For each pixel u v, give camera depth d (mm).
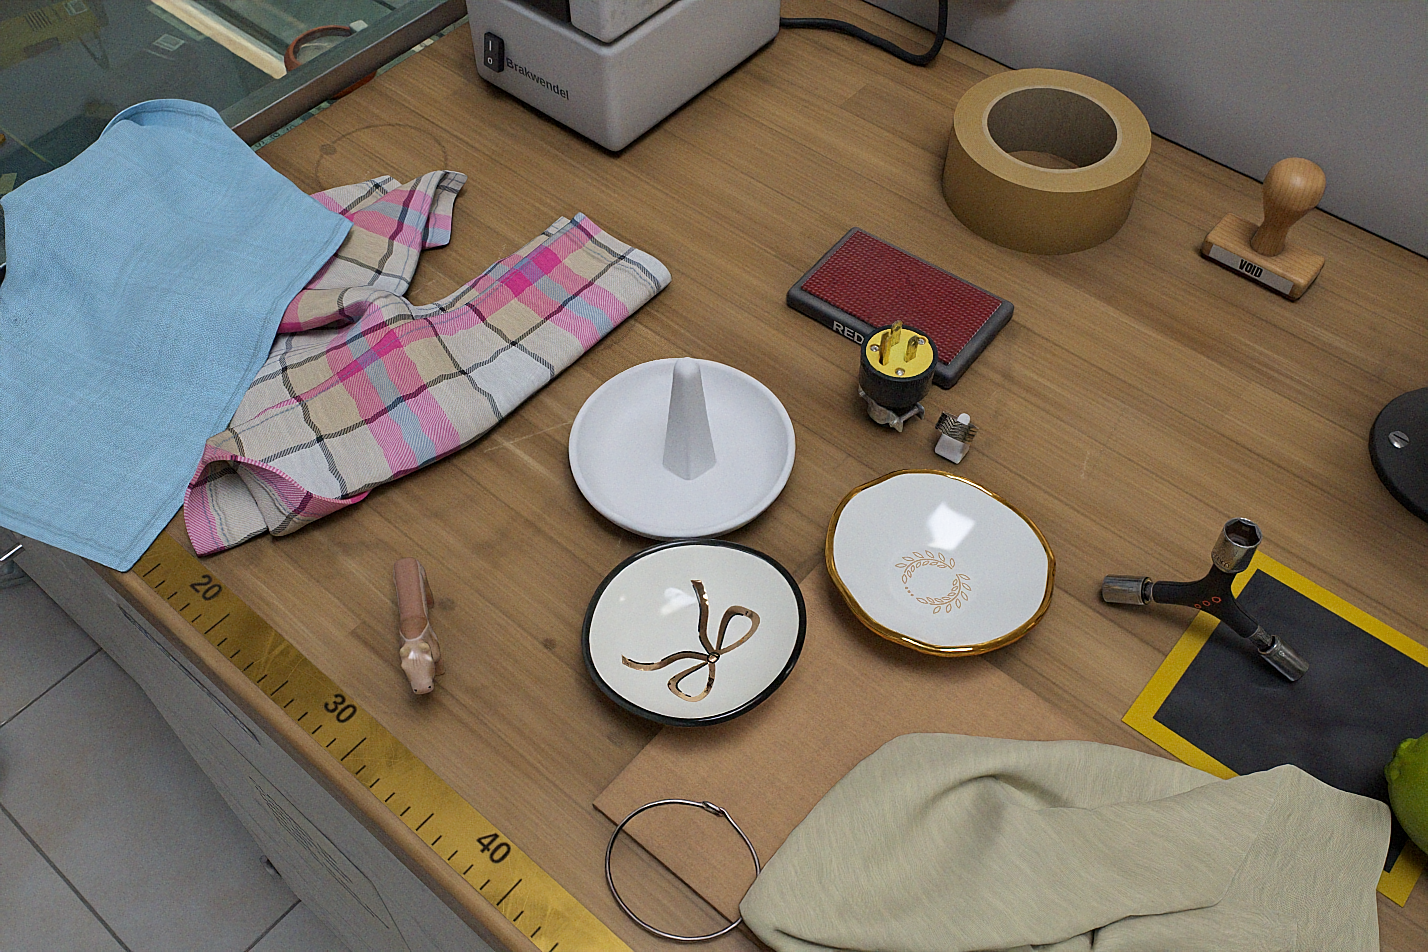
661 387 694
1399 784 529
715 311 742
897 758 549
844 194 802
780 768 567
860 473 671
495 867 545
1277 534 646
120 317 721
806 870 522
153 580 633
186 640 615
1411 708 587
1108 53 820
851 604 583
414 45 899
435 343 687
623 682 576
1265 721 583
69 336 726
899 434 686
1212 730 581
